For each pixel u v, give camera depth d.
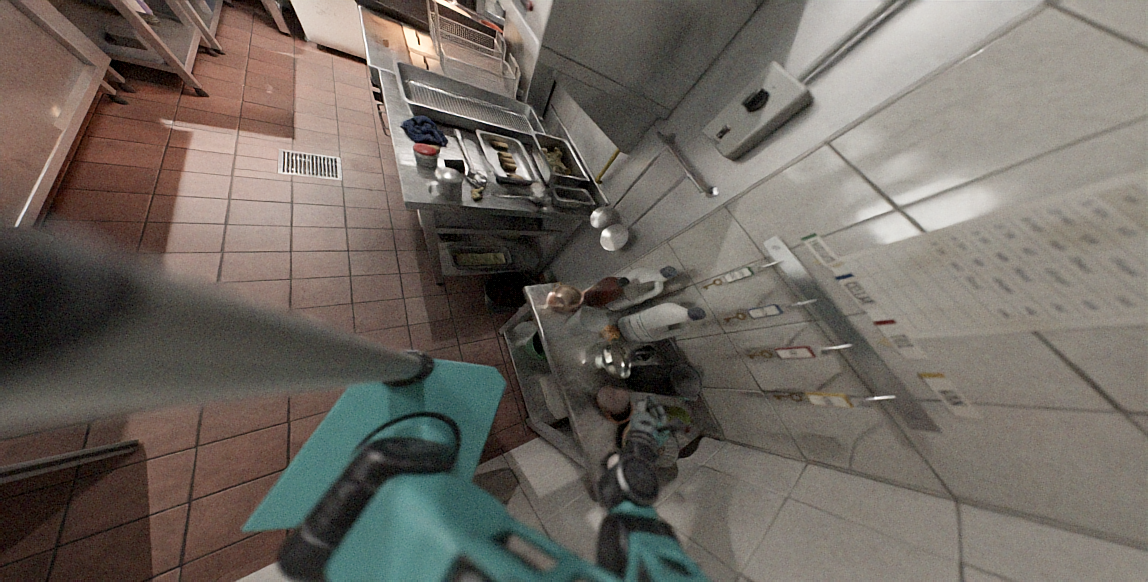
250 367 0.082
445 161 0.758
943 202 0.345
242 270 1.054
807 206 0.466
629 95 0.581
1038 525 0.326
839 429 0.488
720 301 0.646
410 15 1.099
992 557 0.306
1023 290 0.309
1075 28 0.261
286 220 1.221
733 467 0.594
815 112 0.434
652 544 0.248
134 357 0.052
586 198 0.975
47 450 0.684
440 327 1.294
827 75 0.414
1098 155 0.262
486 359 1.318
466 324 1.362
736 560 0.381
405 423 0.390
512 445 1.136
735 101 0.491
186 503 0.738
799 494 0.470
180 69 1.213
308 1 1.629
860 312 0.433
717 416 0.719
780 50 0.458
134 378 0.055
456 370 0.501
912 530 0.359
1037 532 0.319
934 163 0.345
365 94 1.873
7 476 0.524
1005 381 0.331
